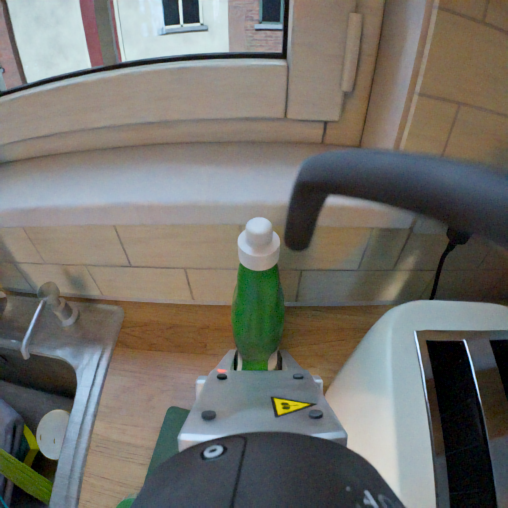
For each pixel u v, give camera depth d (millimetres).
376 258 349
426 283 387
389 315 192
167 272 370
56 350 344
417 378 152
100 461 253
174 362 350
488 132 220
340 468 52
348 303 416
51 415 377
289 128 328
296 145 339
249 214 265
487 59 172
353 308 413
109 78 257
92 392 308
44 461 356
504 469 104
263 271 210
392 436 131
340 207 258
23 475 268
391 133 254
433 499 102
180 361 352
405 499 105
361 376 190
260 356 254
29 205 257
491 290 406
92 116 286
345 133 330
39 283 398
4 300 344
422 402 141
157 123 320
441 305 189
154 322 391
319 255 346
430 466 115
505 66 173
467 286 395
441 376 183
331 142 339
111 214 263
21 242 331
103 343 360
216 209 260
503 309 184
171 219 269
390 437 132
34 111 271
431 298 345
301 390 133
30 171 312
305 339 378
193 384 331
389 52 235
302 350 367
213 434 90
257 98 282
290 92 277
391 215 262
